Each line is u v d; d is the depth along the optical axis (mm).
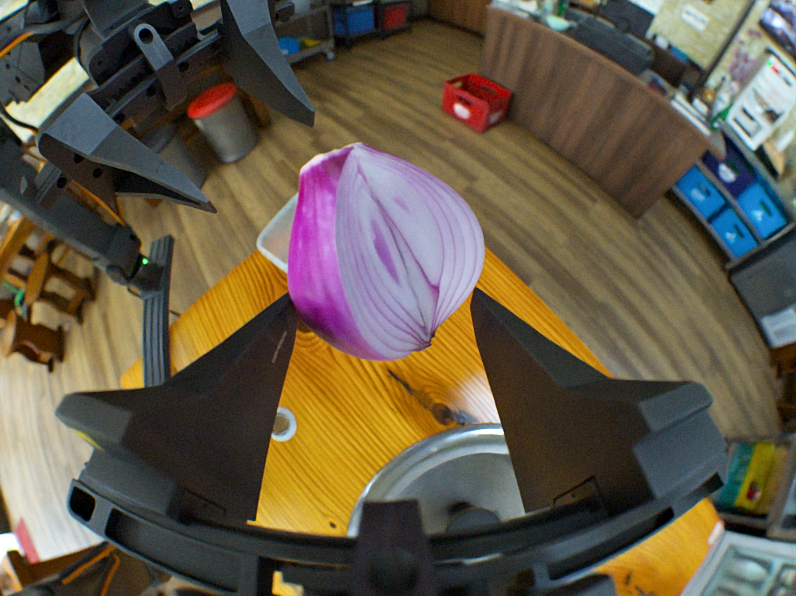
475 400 366
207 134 1290
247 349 67
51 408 799
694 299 1204
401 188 87
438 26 2579
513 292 430
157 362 347
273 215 1349
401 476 323
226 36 85
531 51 1201
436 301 106
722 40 773
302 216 76
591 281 1234
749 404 894
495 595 255
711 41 871
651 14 588
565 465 52
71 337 1015
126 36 51
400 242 96
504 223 1349
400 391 371
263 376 75
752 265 1014
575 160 1522
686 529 235
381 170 85
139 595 80
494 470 422
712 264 1318
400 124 1645
